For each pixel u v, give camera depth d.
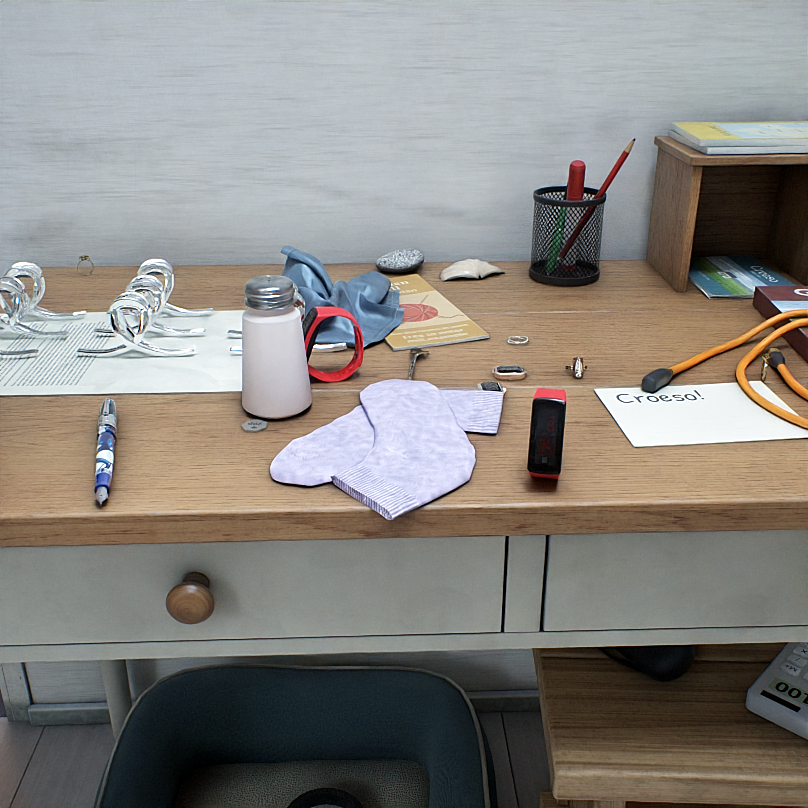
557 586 0.689
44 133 1.080
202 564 0.669
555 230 1.066
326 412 0.752
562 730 0.825
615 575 0.686
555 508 0.623
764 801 0.787
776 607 0.704
